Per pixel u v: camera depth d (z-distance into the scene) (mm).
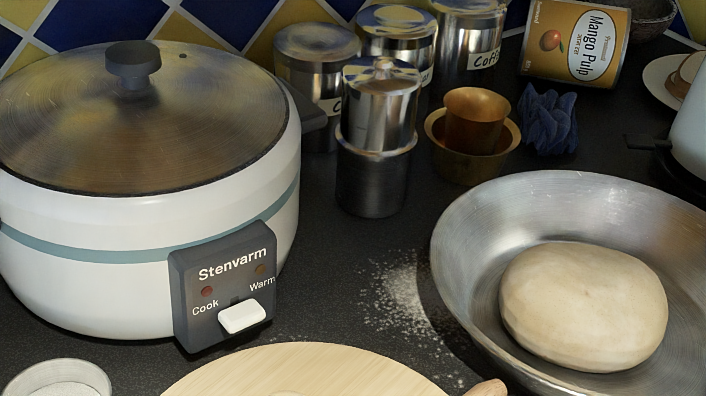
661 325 666
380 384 603
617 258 698
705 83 839
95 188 571
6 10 743
